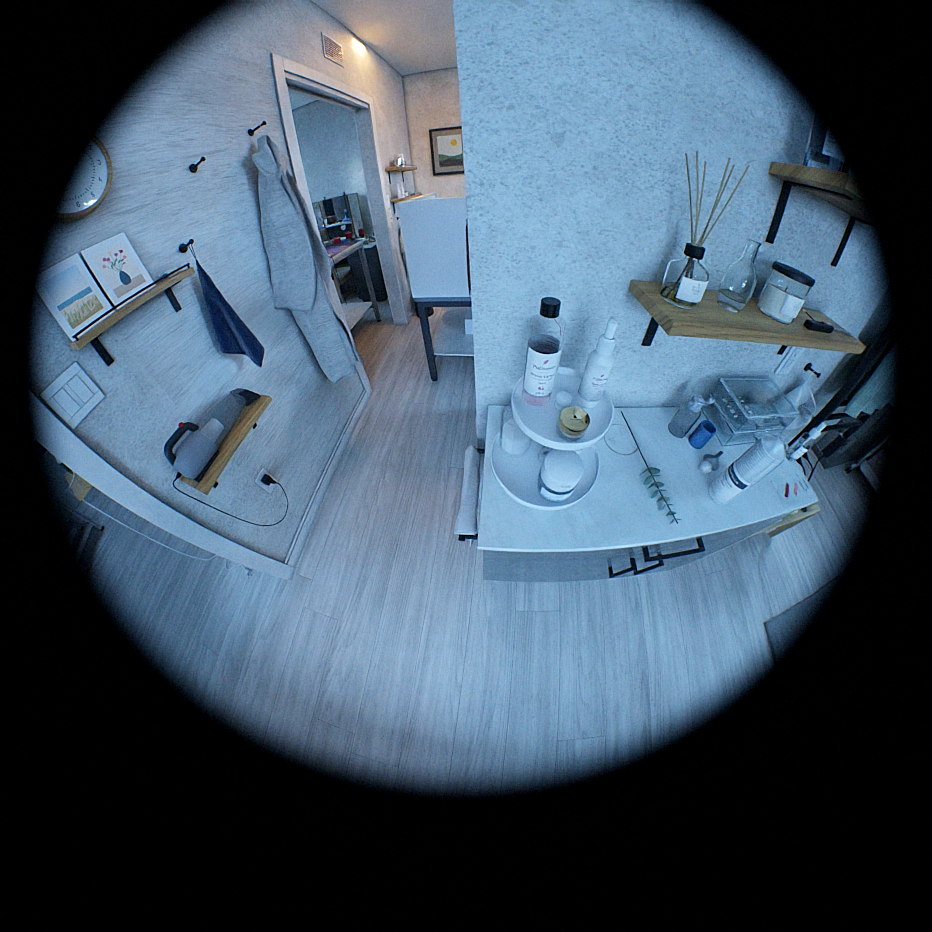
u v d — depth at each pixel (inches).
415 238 51.00
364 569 38.90
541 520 16.47
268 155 26.49
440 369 82.55
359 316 95.91
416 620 32.16
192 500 21.67
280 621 29.30
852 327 11.95
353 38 38.02
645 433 21.00
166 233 17.89
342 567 38.89
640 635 25.59
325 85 35.96
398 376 81.16
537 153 11.82
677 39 5.67
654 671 20.32
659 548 16.90
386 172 74.02
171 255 19.16
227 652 22.20
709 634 21.65
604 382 13.76
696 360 18.94
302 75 29.10
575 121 10.28
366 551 41.65
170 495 18.83
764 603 21.14
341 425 60.05
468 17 7.12
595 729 15.63
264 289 35.25
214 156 20.87
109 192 10.23
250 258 31.49
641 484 17.35
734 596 24.73
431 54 56.10
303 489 44.50
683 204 11.76
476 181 13.32
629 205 12.70
